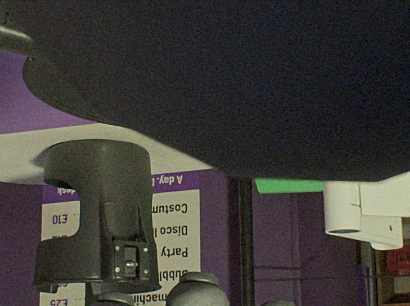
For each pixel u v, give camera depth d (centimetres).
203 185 235.1
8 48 19.8
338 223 52.3
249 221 215.0
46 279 63.7
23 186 254.8
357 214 52.7
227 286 227.0
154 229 237.4
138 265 62.8
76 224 246.1
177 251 233.8
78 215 246.4
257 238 226.8
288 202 225.8
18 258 250.4
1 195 256.8
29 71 21.3
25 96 53.4
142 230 64.4
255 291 224.1
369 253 461.7
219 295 20.4
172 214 236.5
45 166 67.6
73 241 63.5
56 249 63.9
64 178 65.2
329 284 244.4
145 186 66.7
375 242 57.2
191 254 232.2
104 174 64.9
